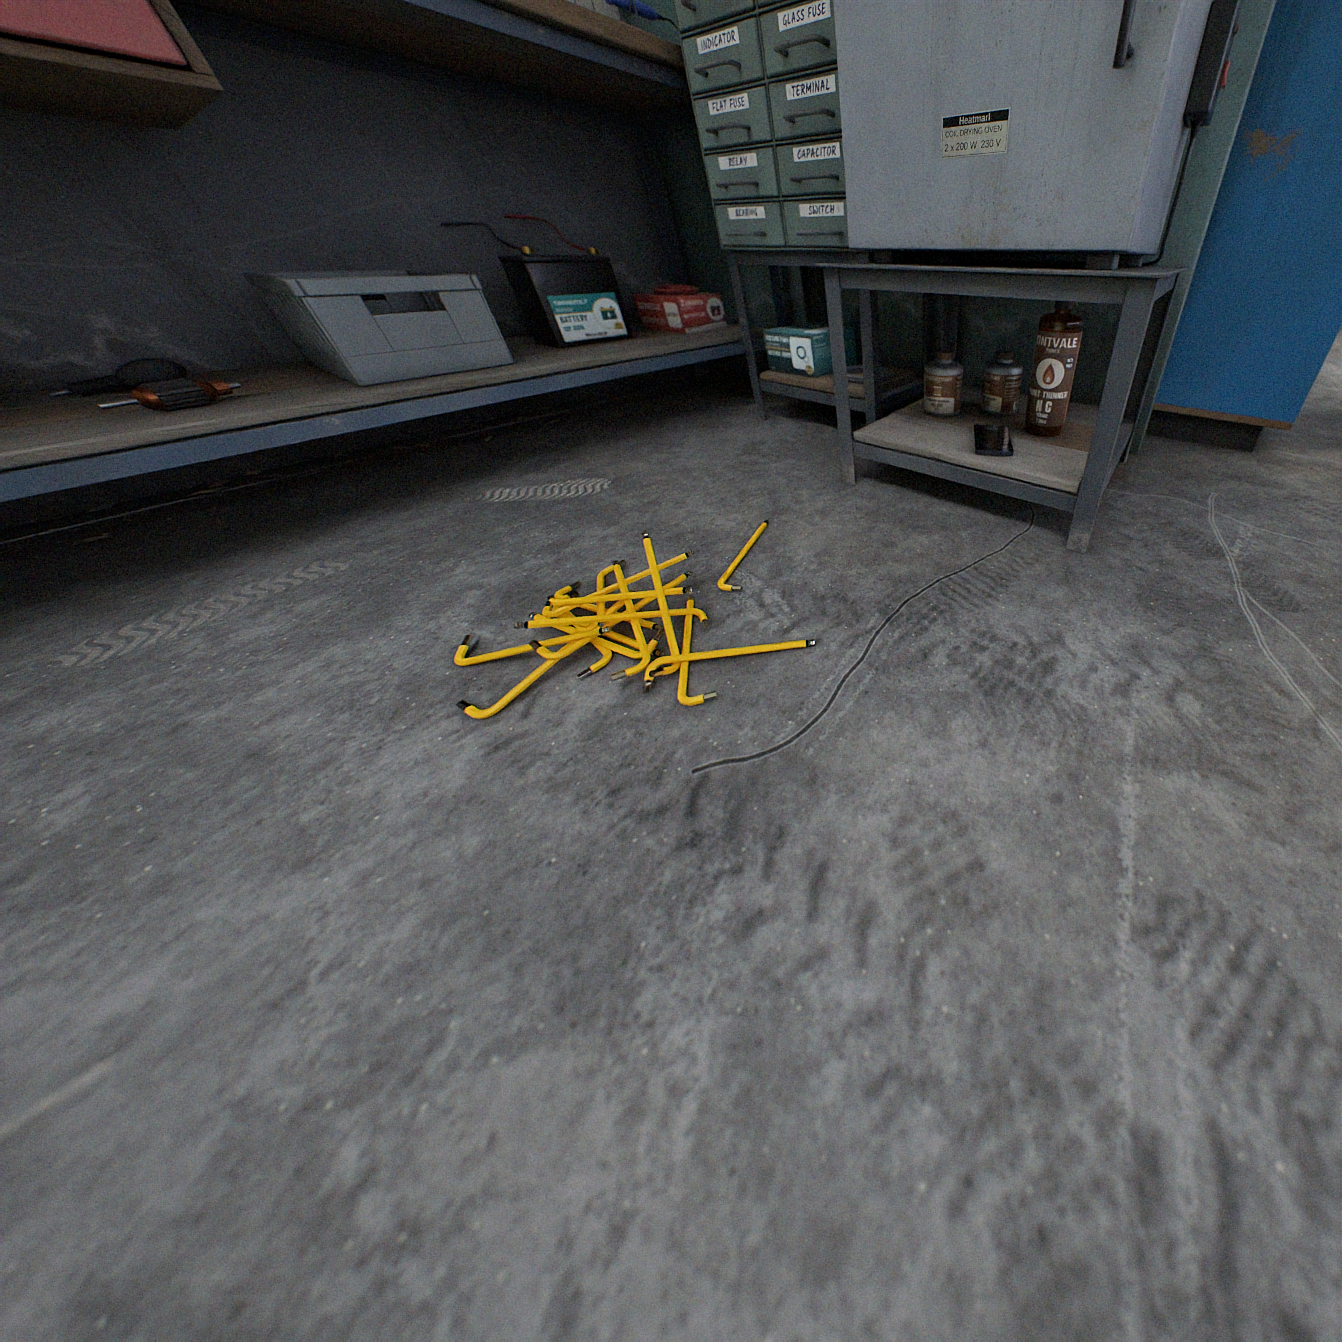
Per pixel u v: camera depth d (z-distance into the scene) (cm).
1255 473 102.7
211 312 87.3
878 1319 20.7
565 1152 24.4
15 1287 21.1
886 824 38.6
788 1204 23.2
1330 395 162.6
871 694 50.0
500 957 31.1
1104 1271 21.7
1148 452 112.9
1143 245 67.5
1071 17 49.1
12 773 41.4
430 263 109.9
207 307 86.8
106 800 39.5
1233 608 63.0
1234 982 30.5
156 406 63.4
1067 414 100.6
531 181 121.5
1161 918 33.4
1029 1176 23.9
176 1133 24.8
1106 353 104.4
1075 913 33.5
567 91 112.2
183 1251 21.9
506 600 62.6
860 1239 22.4
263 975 30.2
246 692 49.2
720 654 53.0
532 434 118.6
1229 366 105.4
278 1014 28.7
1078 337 78.0
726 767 42.7
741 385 164.6
